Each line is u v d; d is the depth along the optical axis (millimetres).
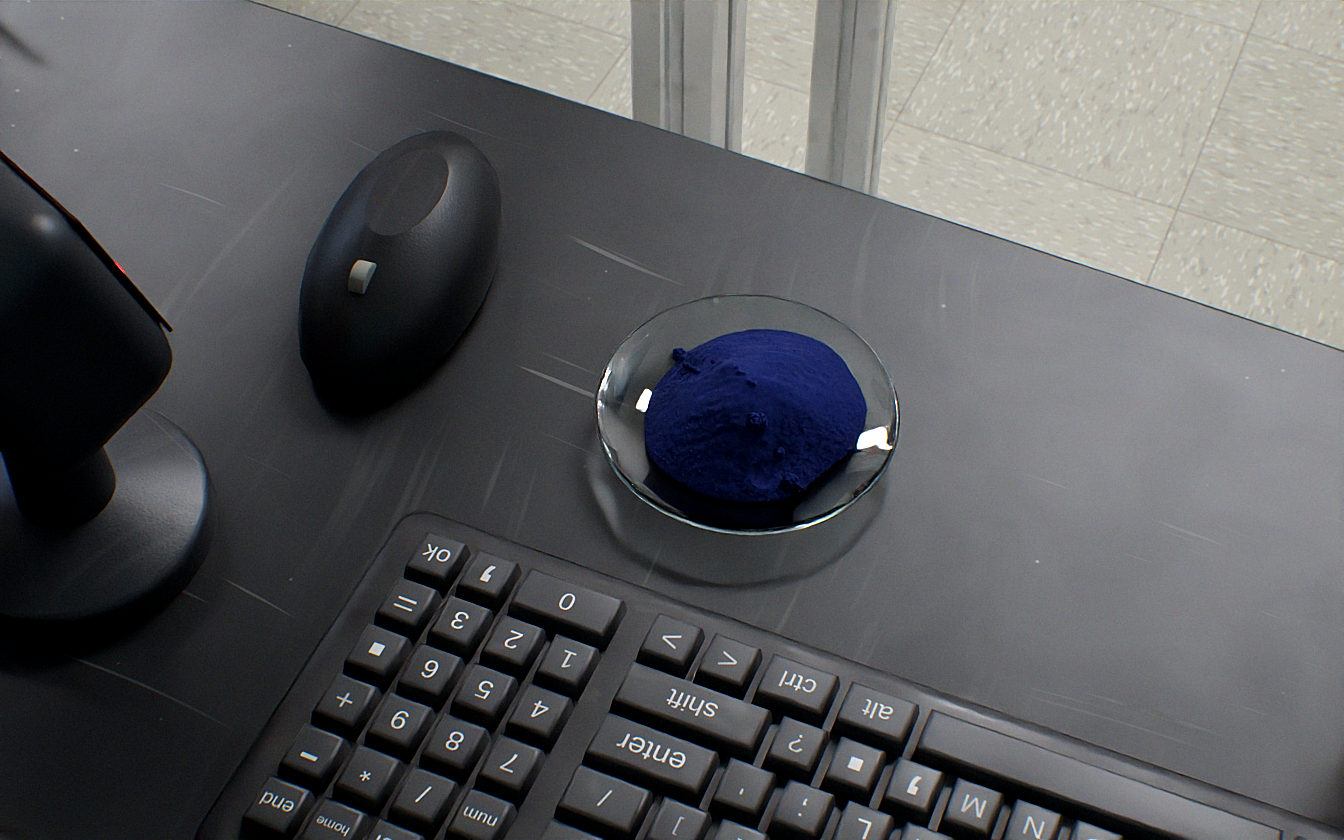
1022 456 669
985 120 2113
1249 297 1954
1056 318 708
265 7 816
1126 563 641
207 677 613
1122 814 561
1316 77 2163
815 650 604
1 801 585
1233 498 658
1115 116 2119
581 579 620
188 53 798
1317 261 1986
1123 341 701
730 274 721
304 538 646
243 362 694
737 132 935
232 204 743
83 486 615
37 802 585
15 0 820
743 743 574
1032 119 2115
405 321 673
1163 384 689
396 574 620
